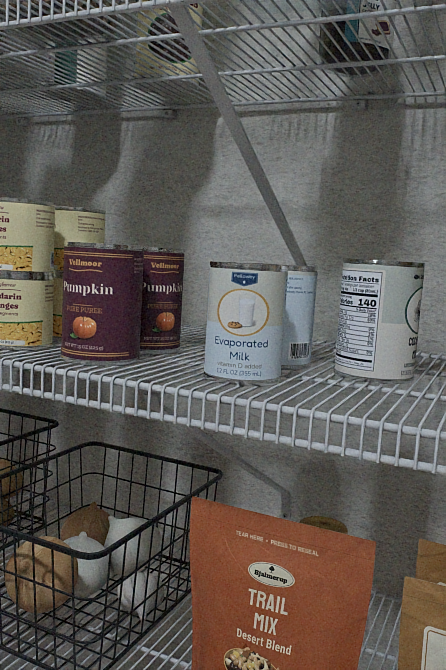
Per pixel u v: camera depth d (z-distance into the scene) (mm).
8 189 1084
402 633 487
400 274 550
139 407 1005
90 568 762
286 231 773
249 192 891
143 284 638
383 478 843
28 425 1112
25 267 614
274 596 530
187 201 935
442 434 415
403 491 833
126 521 835
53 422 981
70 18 514
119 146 978
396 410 828
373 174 814
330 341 858
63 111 1004
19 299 616
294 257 832
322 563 518
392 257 813
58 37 653
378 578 858
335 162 834
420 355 794
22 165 1066
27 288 617
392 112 796
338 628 512
